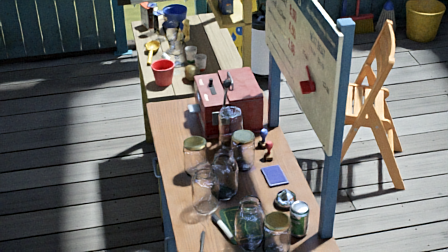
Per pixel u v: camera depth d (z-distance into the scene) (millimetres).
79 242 3465
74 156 4051
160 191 3449
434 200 3697
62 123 4333
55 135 4225
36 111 4450
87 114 4412
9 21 4740
